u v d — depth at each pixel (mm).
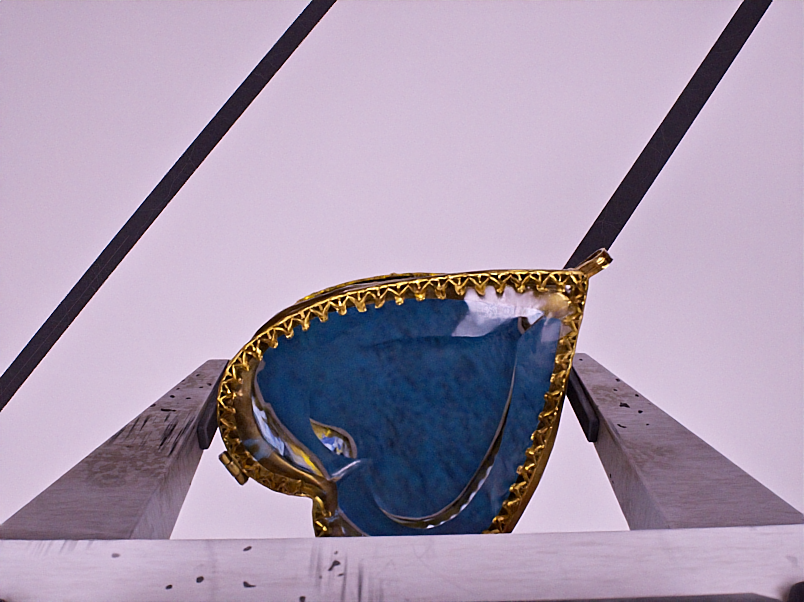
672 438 133
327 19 635
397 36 620
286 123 606
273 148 600
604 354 512
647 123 565
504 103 586
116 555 78
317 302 150
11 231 608
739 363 499
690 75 573
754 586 72
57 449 542
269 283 562
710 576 73
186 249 581
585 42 595
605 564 75
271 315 554
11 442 548
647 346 510
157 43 651
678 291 520
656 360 507
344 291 152
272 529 503
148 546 79
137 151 617
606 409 145
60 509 113
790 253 518
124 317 569
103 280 582
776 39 574
